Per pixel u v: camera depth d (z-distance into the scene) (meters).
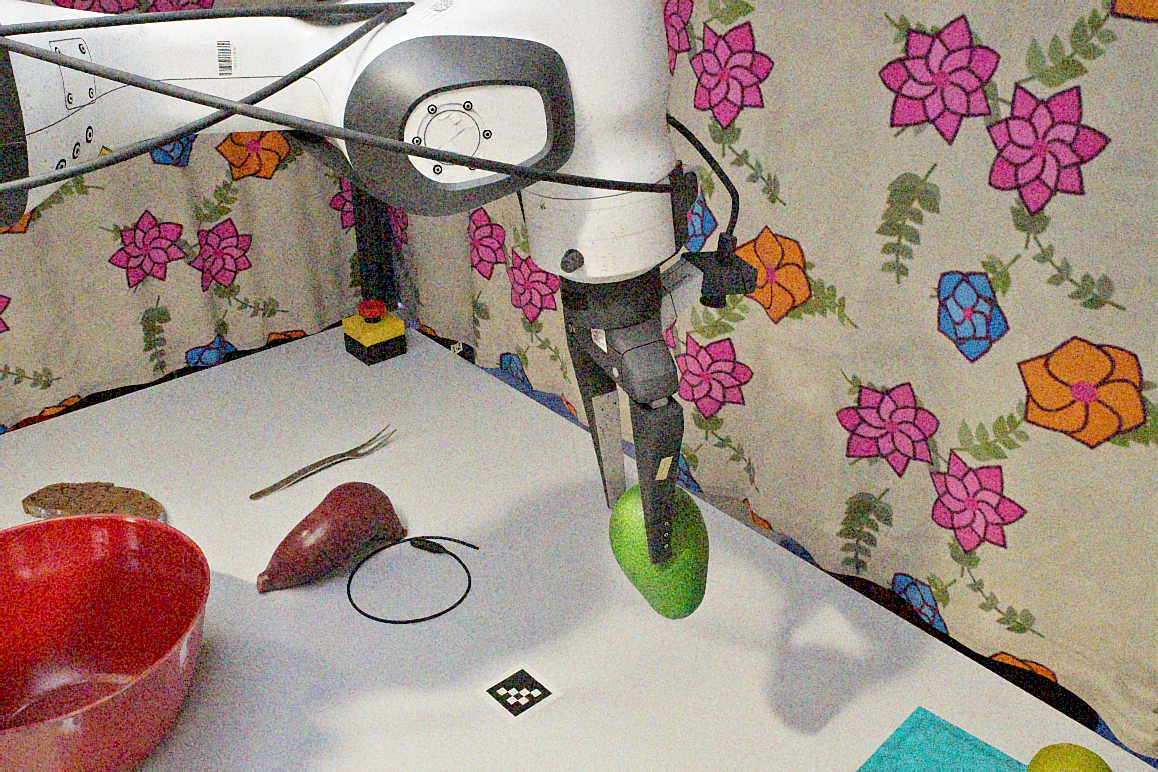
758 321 1.202
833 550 1.193
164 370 1.621
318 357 1.671
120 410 1.533
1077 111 0.842
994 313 0.956
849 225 1.050
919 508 1.109
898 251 1.019
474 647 1.106
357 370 1.633
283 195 1.628
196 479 1.378
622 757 0.979
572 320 0.643
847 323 1.079
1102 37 0.811
